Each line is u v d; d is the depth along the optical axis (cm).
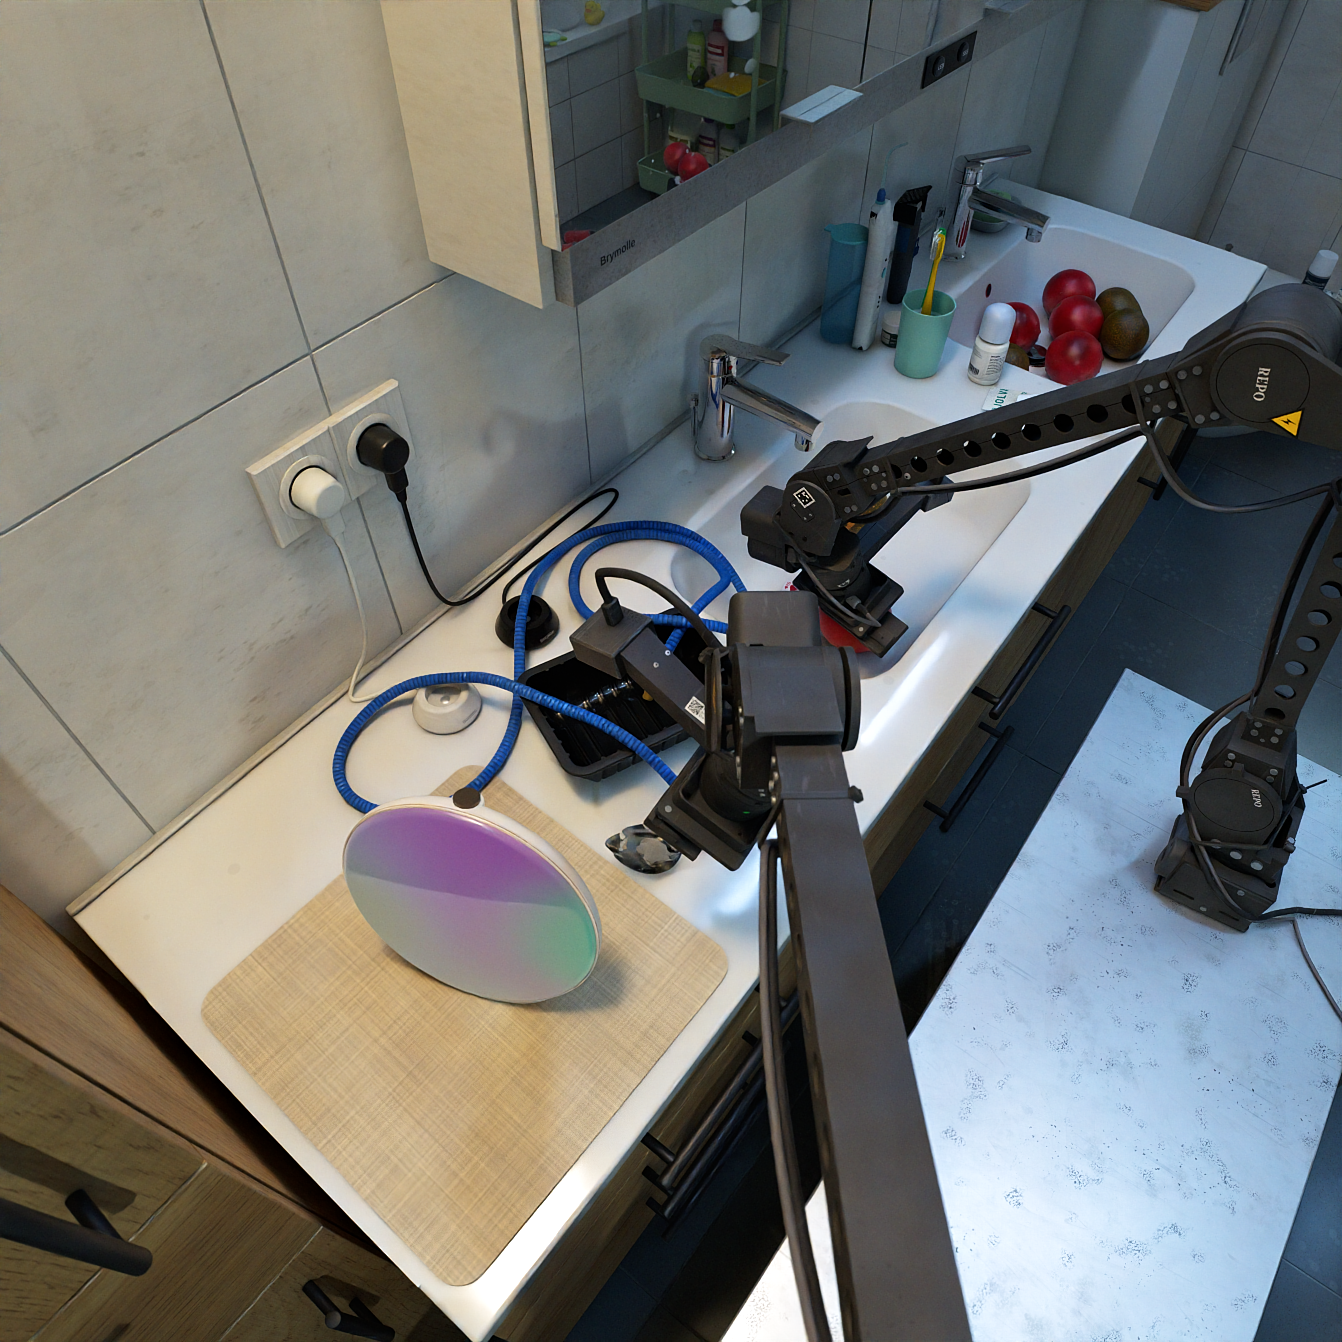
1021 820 184.0
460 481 94.7
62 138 51.9
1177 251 153.1
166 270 60.7
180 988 75.8
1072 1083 80.7
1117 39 166.9
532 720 92.9
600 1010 74.8
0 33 47.0
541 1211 66.0
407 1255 64.1
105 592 68.6
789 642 58.4
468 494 96.6
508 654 98.1
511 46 58.8
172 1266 51.9
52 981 55.2
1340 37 214.6
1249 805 79.9
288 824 85.5
